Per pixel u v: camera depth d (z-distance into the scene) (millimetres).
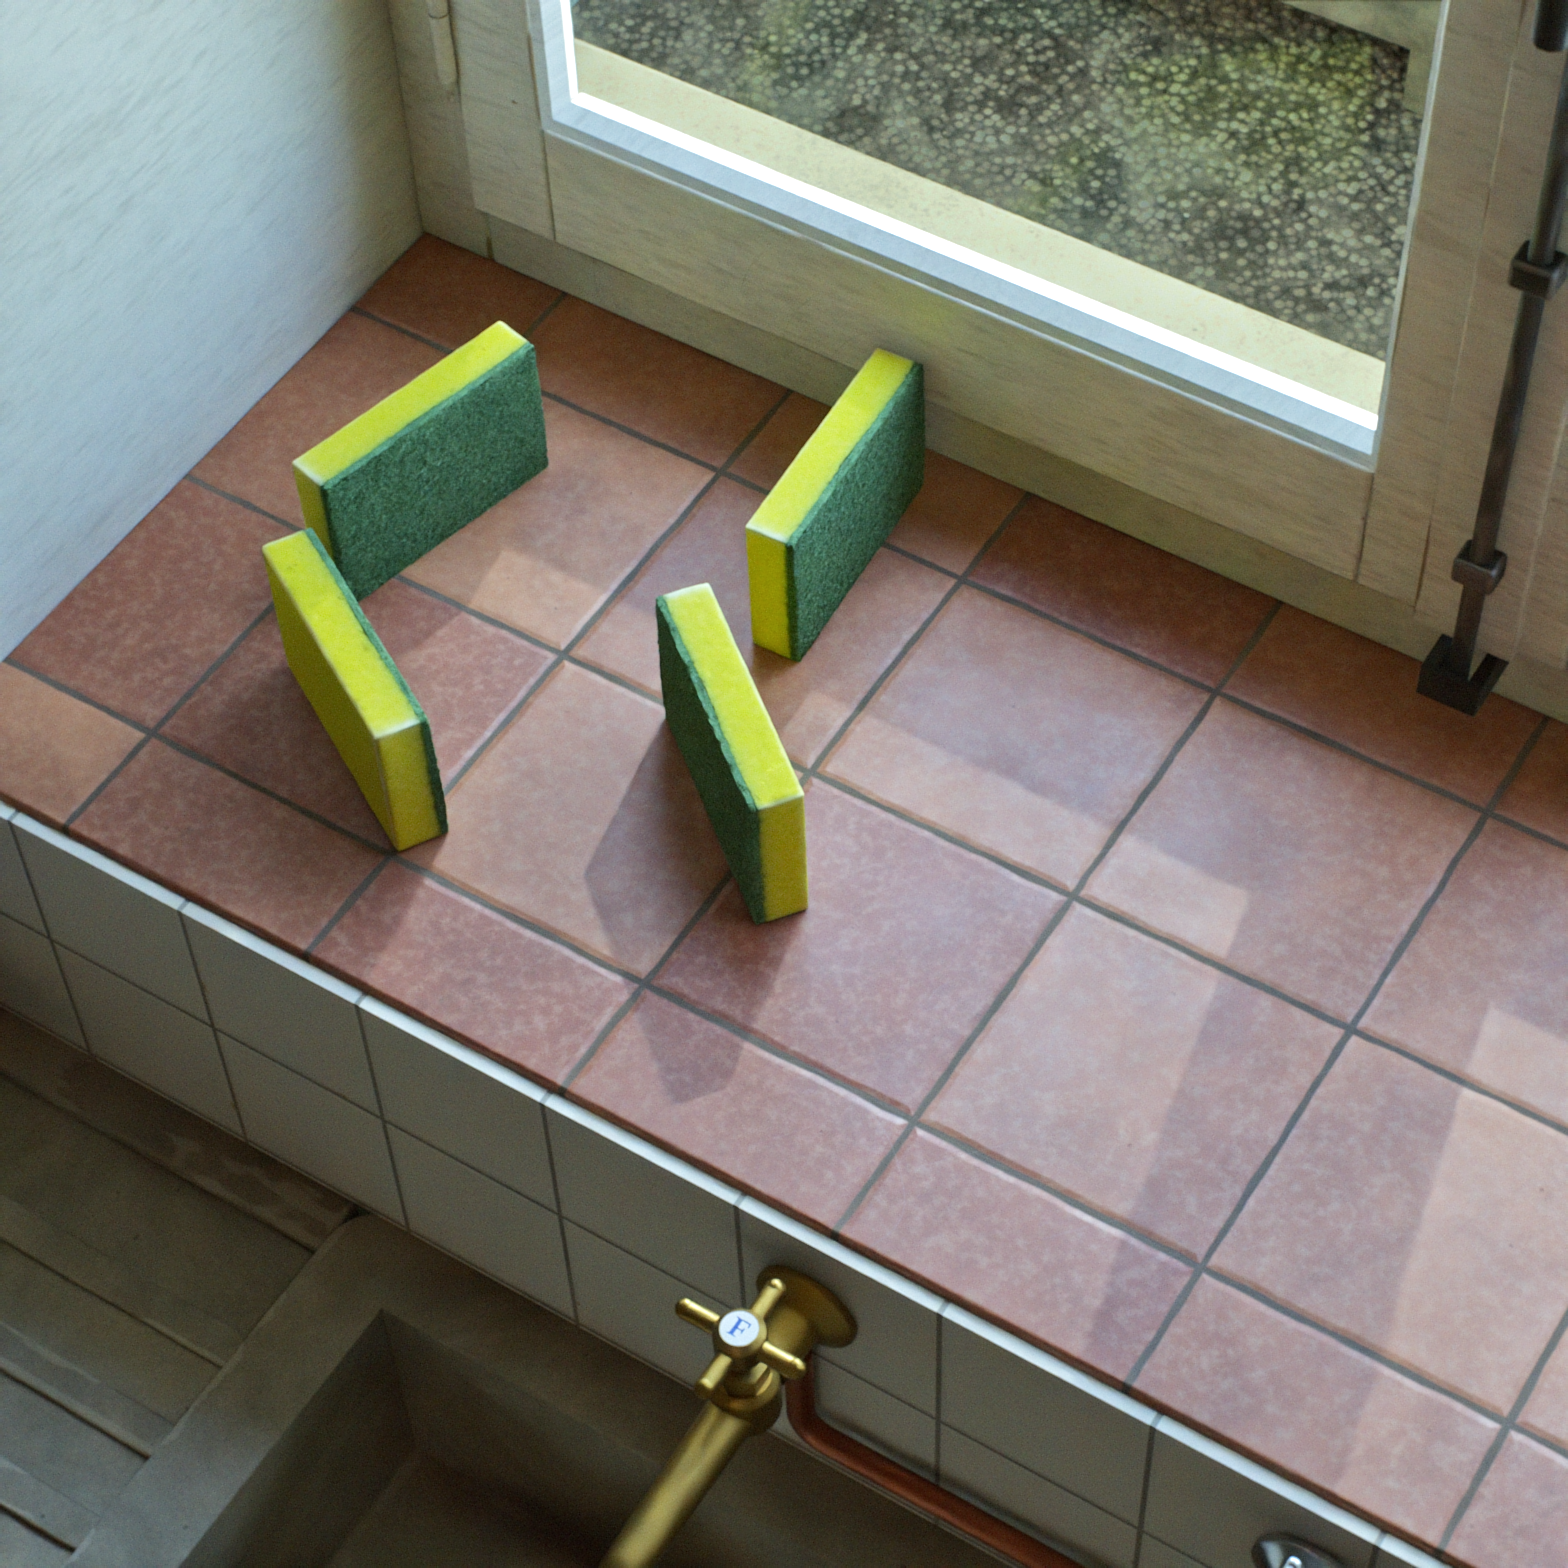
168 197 1716
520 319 1899
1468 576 1607
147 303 1738
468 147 1839
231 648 1756
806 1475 1705
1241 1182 1548
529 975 1627
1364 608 1726
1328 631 1747
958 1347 1530
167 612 1772
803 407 1853
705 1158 1562
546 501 1814
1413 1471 1459
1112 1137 1564
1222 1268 1521
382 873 1666
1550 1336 1497
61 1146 1847
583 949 1635
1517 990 1609
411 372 1875
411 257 1931
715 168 1762
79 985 1803
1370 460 1632
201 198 1741
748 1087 1585
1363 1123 1566
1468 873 1651
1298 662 1735
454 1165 1698
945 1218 1540
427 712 1727
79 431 1733
